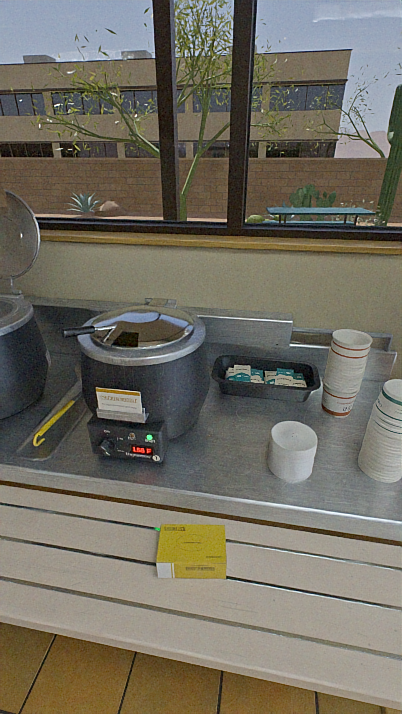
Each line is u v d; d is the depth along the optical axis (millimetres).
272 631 603
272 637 598
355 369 917
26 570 695
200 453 883
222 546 682
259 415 1014
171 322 841
